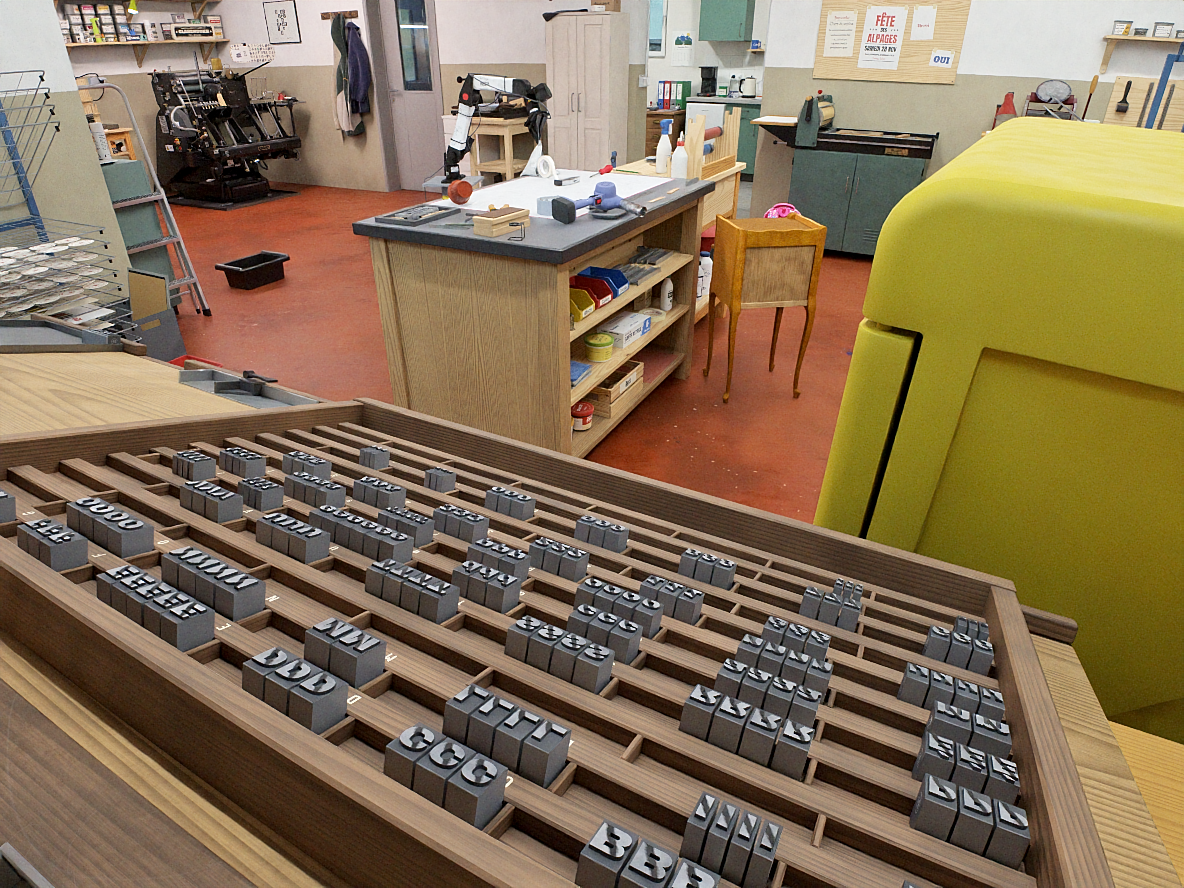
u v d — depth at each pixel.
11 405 0.633
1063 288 0.514
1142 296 0.487
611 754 0.270
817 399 3.080
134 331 3.167
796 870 0.227
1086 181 0.526
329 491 0.473
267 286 4.571
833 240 5.030
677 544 0.523
